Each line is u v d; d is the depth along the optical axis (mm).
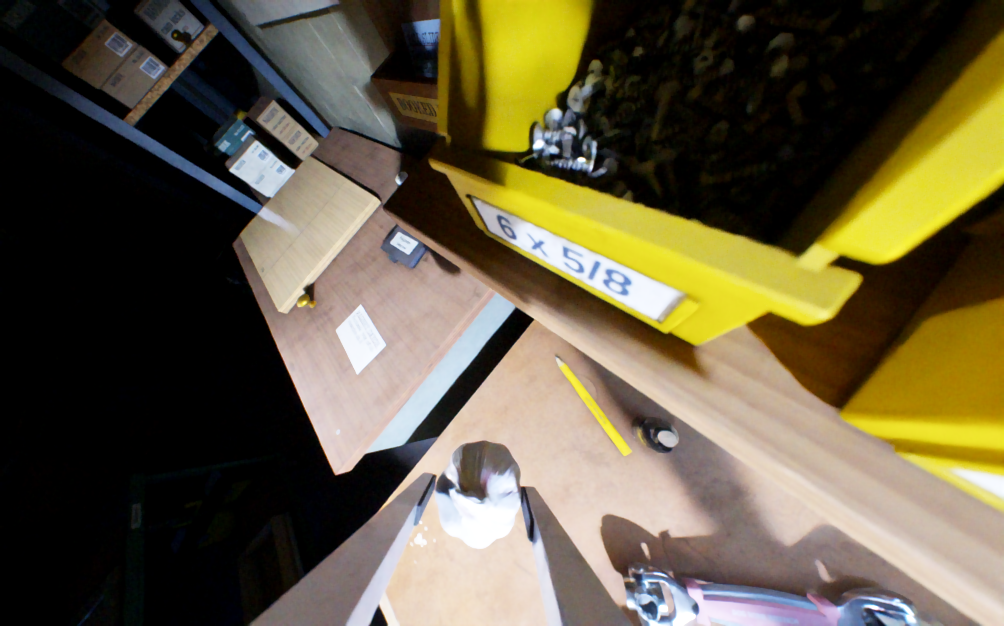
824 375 55
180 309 3310
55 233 2290
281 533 1291
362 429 378
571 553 87
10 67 515
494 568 341
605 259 58
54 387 1834
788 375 57
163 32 673
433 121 321
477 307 388
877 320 55
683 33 80
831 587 237
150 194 2850
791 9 70
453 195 123
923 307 51
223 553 1658
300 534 1324
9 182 2278
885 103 60
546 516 109
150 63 639
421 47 300
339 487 1500
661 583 279
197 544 1535
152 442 1978
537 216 64
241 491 1672
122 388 2092
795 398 55
